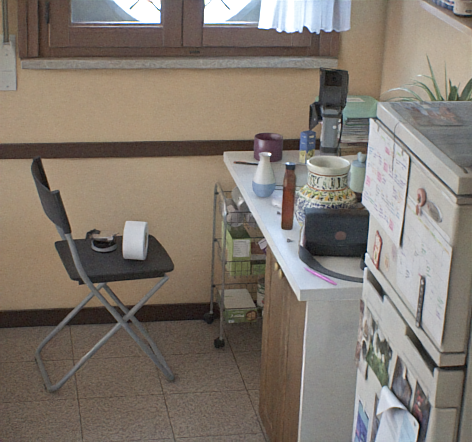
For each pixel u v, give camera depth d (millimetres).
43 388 4466
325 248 3738
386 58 4768
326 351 3594
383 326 2808
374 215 2832
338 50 4749
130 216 4860
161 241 4922
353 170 4318
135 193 4830
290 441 3837
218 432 4218
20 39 4517
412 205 2573
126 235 4379
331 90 4011
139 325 4840
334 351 3599
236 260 4723
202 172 4848
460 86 3985
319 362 3603
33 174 4299
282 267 3731
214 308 5056
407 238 2612
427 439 2525
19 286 4883
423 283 2504
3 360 4660
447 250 2371
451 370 2459
